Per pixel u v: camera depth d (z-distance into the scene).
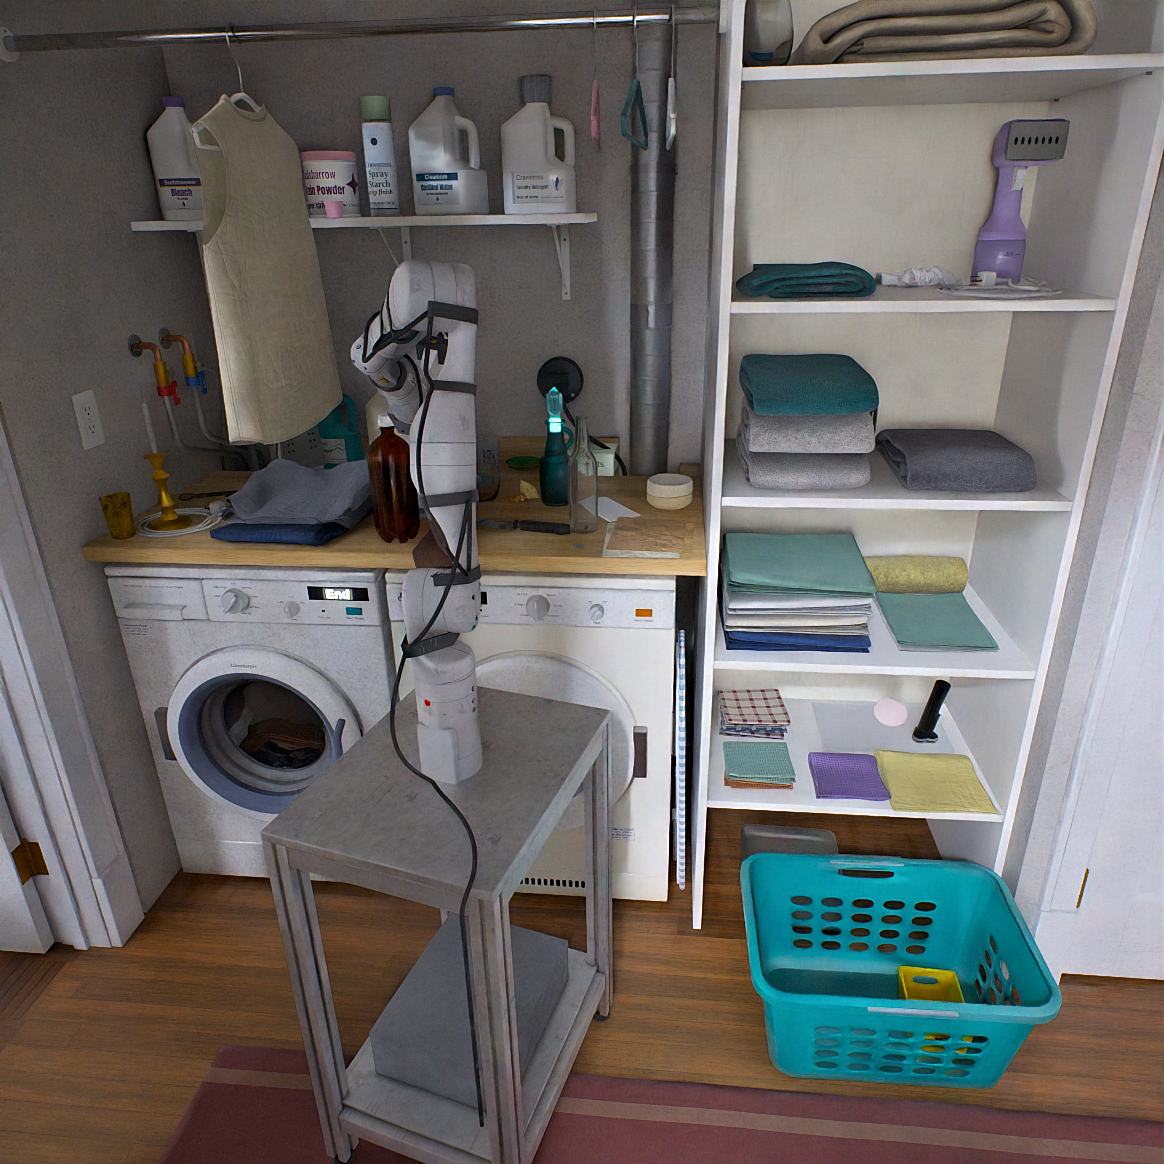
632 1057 1.688
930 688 2.173
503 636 1.796
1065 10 1.310
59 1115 1.600
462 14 1.951
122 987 1.864
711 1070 1.660
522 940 1.636
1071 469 1.524
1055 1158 1.489
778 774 1.877
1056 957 1.792
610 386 2.249
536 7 1.931
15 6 1.591
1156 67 1.260
